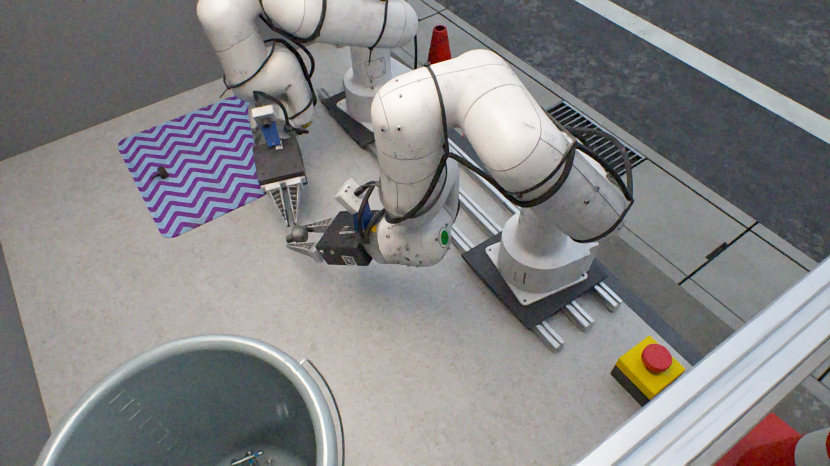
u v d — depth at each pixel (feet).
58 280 3.209
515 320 2.999
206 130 3.985
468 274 3.190
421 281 3.165
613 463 0.813
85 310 3.081
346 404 2.724
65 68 3.687
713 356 0.914
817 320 0.952
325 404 1.827
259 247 3.335
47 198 3.612
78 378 2.831
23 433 2.389
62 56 3.630
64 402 2.753
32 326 3.023
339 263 2.755
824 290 1.015
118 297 3.131
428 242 2.415
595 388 2.755
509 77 1.870
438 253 2.462
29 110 3.729
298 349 2.913
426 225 2.428
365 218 2.591
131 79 3.986
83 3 3.501
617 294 3.102
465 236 3.281
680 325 6.234
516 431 2.629
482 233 3.375
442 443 2.600
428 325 2.989
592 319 2.920
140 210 3.535
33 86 3.647
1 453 2.136
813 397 5.696
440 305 3.065
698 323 6.246
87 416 1.834
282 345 2.929
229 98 4.209
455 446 2.591
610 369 2.816
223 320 3.028
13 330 2.867
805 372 0.894
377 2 2.931
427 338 2.941
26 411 2.525
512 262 2.883
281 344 2.932
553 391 2.749
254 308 3.072
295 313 3.048
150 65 3.999
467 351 2.890
